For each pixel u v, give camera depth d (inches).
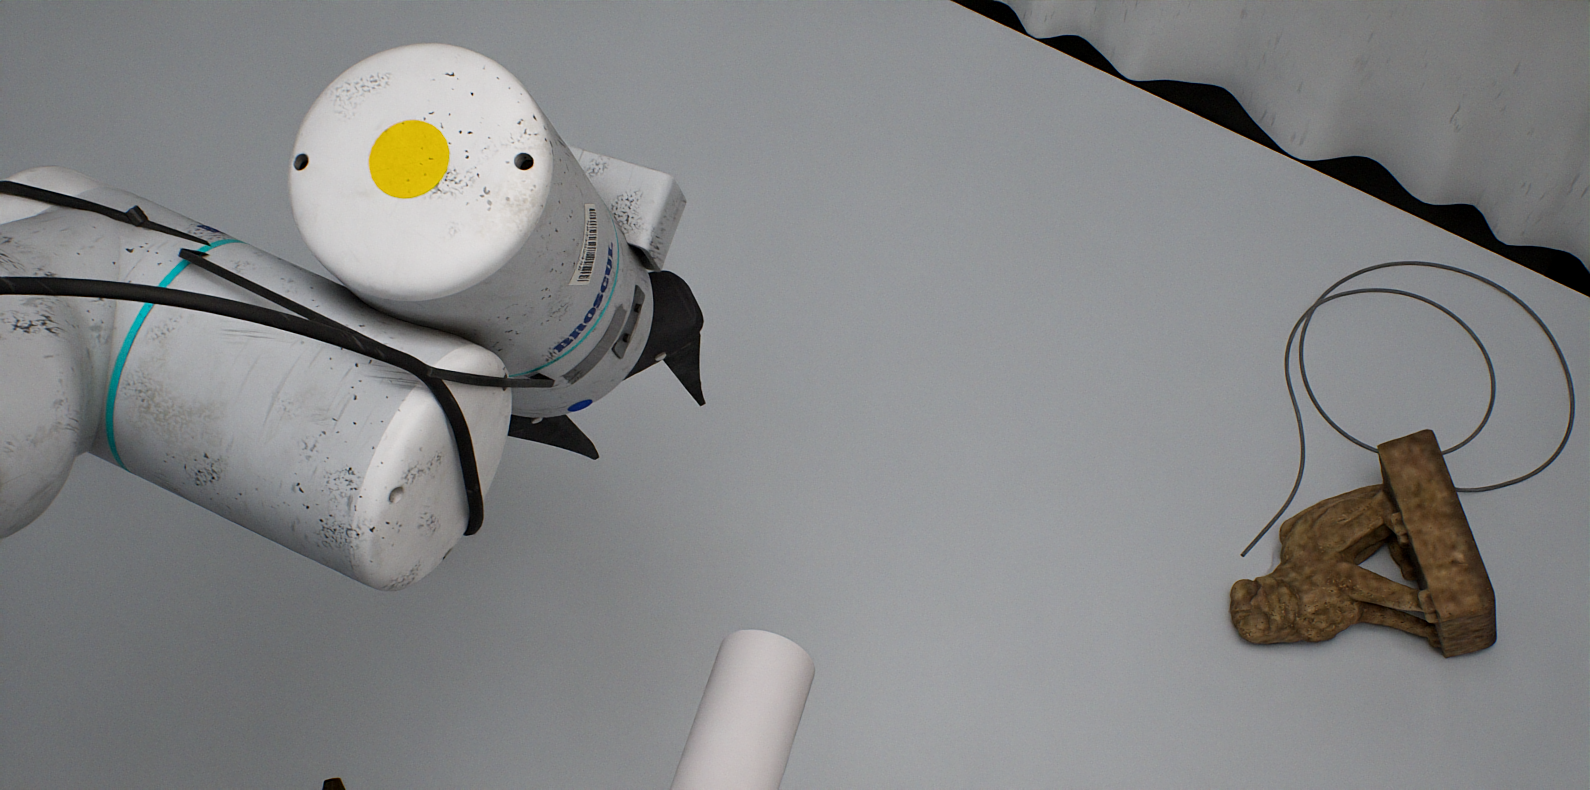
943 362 54.24
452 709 49.51
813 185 56.64
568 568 51.27
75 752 48.75
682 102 57.77
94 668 49.71
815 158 57.05
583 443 42.53
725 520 51.99
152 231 30.51
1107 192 56.83
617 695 49.80
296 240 55.34
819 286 55.18
